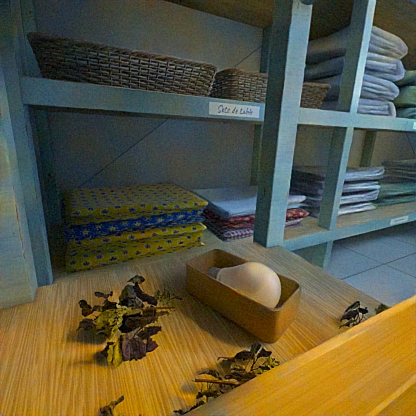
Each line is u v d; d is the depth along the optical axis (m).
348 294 0.353
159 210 0.571
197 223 0.658
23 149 0.383
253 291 0.279
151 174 0.924
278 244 0.506
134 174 0.895
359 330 0.099
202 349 0.255
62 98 0.388
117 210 0.520
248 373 0.201
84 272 0.514
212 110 0.508
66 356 0.242
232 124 1.031
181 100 0.474
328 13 0.846
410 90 0.976
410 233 1.182
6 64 0.350
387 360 0.118
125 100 0.429
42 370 0.227
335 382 0.098
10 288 0.303
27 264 0.307
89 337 0.266
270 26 0.949
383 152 1.584
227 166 1.070
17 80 0.360
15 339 0.260
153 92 0.447
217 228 0.722
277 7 0.414
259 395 0.076
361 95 0.840
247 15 0.878
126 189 0.740
